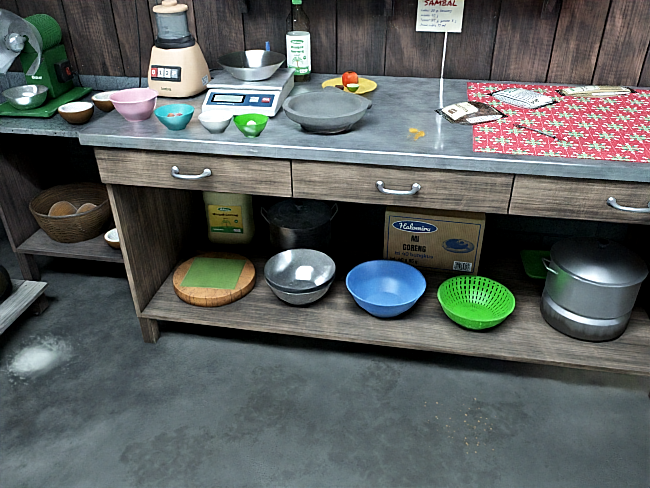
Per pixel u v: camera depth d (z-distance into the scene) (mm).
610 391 1822
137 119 1666
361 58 2034
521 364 1929
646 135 1533
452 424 1716
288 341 2039
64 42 2210
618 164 1378
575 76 1934
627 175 1372
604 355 1764
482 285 1983
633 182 1390
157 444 1665
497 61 1955
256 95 1700
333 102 1687
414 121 1646
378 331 1871
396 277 2040
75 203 2454
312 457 1621
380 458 1616
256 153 1524
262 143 1515
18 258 2282
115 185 1727
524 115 1677
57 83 2120
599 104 1755
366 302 1837
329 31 2005
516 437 1673
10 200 2200
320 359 1959
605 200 1427
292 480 1559
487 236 2313
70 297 2273
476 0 1868
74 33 2183
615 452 1625
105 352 2000
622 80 1914
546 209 1468
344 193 1552
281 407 1779
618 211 1436
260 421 1733
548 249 2283
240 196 2210
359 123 1637
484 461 1604
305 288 1876
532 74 1957
